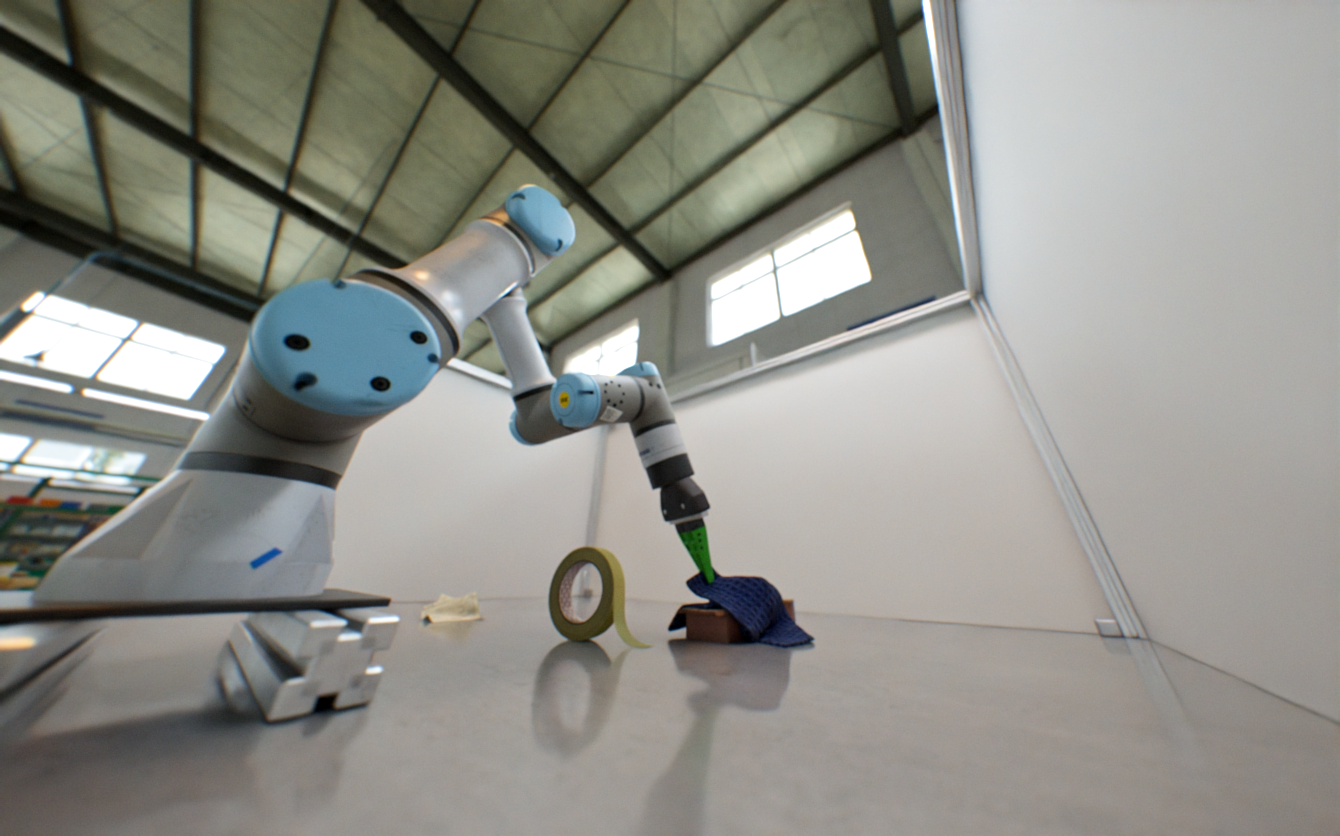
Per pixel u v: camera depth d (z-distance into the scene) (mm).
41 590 202
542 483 1070
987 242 521
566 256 9880
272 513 256
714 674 257
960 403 652
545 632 421
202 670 245
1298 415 145
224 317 12287
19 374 3781
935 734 164
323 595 273
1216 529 225
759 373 960
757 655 319
